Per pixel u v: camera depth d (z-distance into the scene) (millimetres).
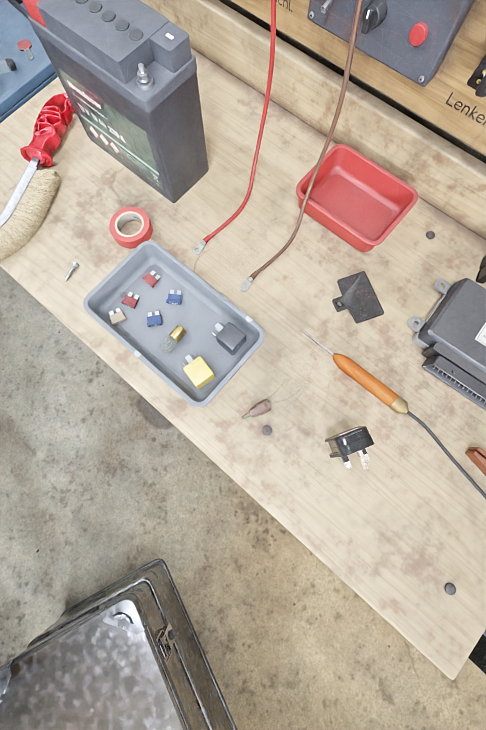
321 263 450
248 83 519
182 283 443
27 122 514
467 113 353
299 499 382
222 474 1231
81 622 839
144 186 484
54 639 824
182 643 997
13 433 1280
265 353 422
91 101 408
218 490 1218
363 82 440
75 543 1186
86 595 1148
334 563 366
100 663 803
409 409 403
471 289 399
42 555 1179
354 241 437
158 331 429
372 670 1083
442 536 370
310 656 1095
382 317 431
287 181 481
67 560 1174
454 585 359
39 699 789
